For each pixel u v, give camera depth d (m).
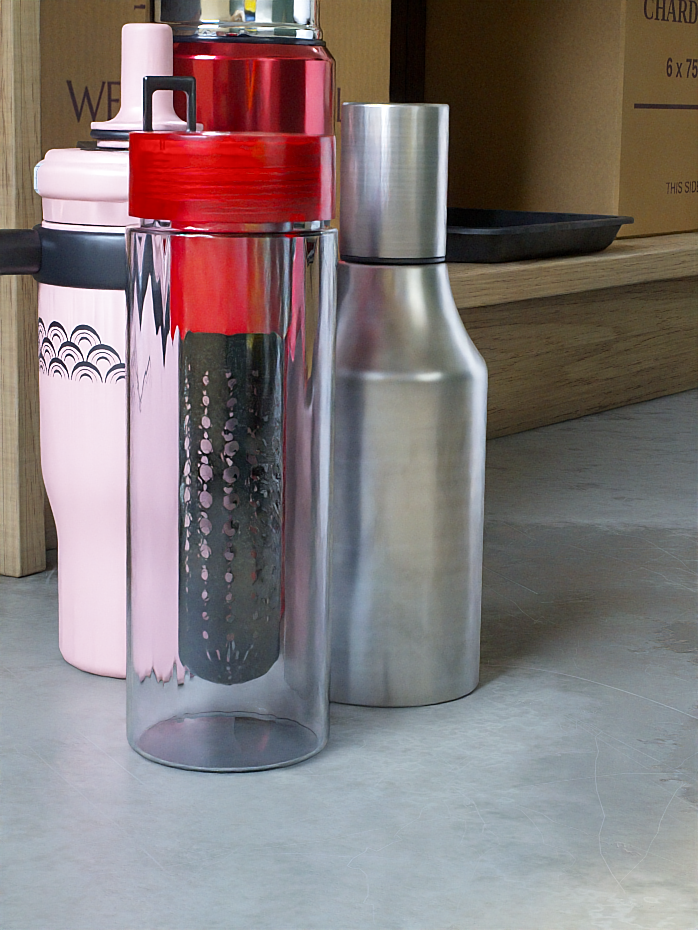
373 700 0.754
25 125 0.916
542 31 1.598
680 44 1.644
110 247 0.742
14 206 0.917
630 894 0.580
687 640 0.858
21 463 0.939
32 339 0.936
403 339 0.738
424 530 0.744
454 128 1.656
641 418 1.468
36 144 0.923
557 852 0.612
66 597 0.792
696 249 1.530
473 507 0.759
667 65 1.628
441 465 0.743
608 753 0.707
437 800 0.656
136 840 0.616
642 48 1.588
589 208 1.596
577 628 0.875
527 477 1.228
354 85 1.242
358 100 1.248
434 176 0.742
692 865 0.603
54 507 0.787
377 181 0.737
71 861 0.598
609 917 0.563
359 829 0.629
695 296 1.610
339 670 0.756
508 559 1.006
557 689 0.783
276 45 0.870
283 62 0.868
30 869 0.591
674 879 0.592
